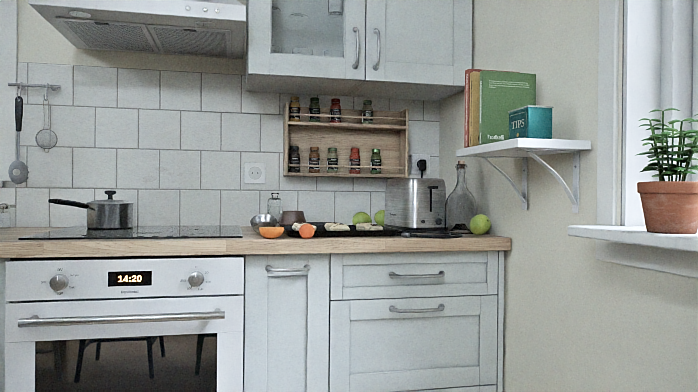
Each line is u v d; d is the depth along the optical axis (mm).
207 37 1774
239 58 2075
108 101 1989
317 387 1574
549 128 1346
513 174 1677
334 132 2174
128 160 2005
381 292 1616
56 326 1379
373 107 2215
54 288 1358
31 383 1367
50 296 1376
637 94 1206
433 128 2274
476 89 1537
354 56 1851
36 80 1935
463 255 1675
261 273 1536
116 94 1996
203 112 2065
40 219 1940
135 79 2010
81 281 1392
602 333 1268
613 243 1220
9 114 1910
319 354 1575
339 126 2103
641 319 1148
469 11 1945
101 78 1984
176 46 1888
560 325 1430
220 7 1605
